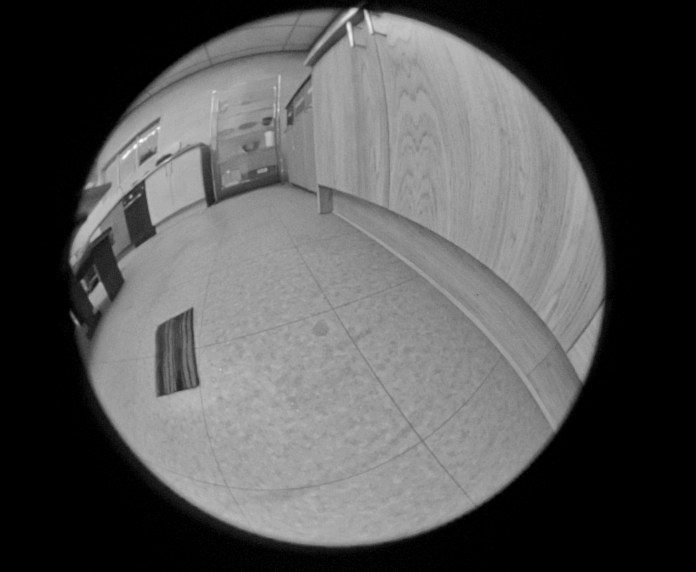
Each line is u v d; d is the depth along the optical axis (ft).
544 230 0.278
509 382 0.532
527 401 0.319
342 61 0.694
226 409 0.611
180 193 4.326
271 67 3.081
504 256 0.550
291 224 2.521
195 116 3.285
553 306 0.264
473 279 0.961
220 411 0.589
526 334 0.535
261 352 0.945
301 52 2.670
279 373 0.843
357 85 0.845
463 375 0.715
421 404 0.648
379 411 0.659
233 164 6.252
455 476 0.199
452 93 0.325
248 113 4.845
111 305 1.017
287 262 1.703
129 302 1.181
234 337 1.018
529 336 0.507
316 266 1.626
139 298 1.274
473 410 0.513
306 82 2.198
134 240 3.607
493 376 0.628
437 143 0.656
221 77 2.179
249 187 7.322
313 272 1.557
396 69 0.443
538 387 0.297
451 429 0.475
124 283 1.635
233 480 0.229
